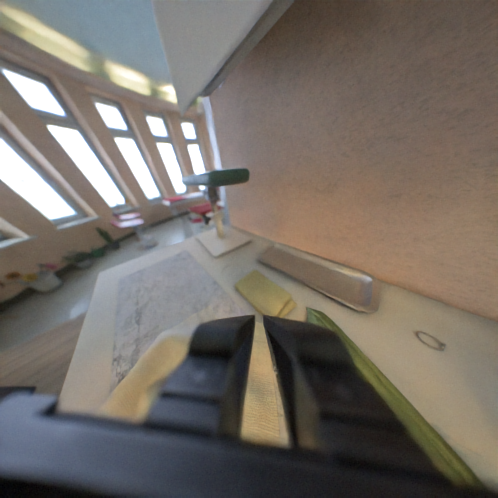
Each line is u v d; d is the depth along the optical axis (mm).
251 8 99
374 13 130
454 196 141
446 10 109
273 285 223
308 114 199
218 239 410
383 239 201
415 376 124
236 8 106
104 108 2325
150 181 3204
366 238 217
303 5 158
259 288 221
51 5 1430
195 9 131
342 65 156
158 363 138
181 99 211
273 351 75
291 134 228
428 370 127
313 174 231
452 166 135
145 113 2788
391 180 168
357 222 215
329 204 234
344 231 236
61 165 1849
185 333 158
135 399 120
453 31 110
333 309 188
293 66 187
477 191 132
